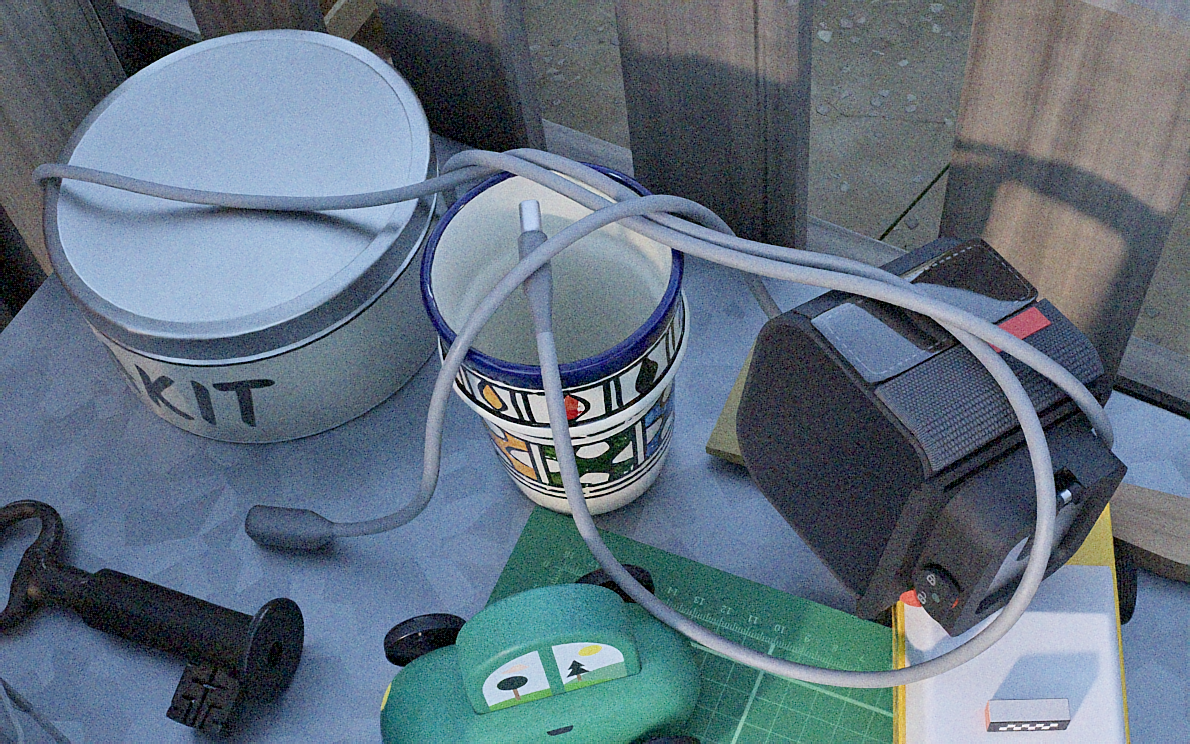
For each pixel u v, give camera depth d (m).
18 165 0.707
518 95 0.633
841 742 0.498
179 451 0.588
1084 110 0.473
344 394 0.571
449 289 0.496
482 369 0.461
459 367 0.459
